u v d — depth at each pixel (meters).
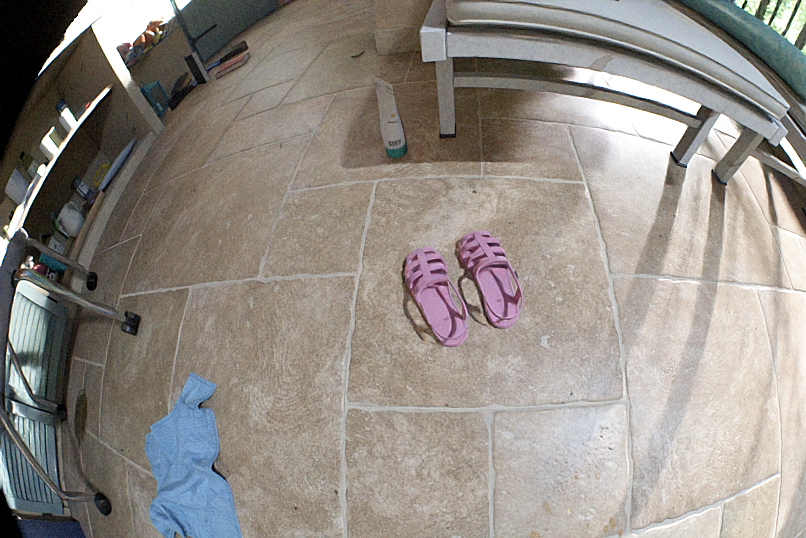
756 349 0.430
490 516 0.356
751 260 0.500
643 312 0.451
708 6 0.332
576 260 0.479
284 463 0.367
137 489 0.308
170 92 0.936
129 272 0.480
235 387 0.401
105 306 0.311
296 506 0.347
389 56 0.742
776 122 0.250
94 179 0.526
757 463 0.357
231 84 0.800
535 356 0.427
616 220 0.510
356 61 0.741
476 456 0.382
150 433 0.355
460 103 0.624
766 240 0.526
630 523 0.345
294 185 0.537
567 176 0.543
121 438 0.340
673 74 0.249
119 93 0.377
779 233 0.540
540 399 0.407
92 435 0.322
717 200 0.553
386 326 0.439
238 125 0.649
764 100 0.214
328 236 0.491
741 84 0.211
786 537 0.286
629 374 0.418
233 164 0.579
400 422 0.395
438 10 0.272
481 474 0.374
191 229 0.512
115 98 0.380
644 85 0.730
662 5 0.274
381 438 0.387
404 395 0.407
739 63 0.200
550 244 0.488
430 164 0.547
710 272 0.482
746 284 0.479
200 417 0.378
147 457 0.332
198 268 0.475
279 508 0.343
